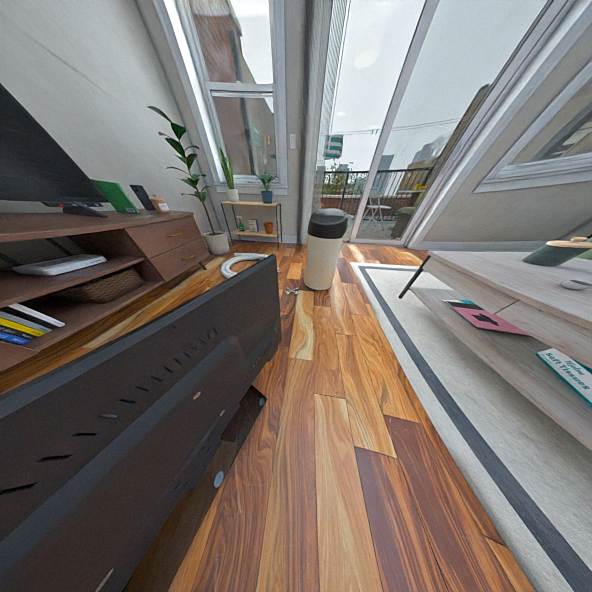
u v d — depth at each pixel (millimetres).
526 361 664
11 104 750
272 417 568
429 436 552
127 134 1211
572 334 502
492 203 1757
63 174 831
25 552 201
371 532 419
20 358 626
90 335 873
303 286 1307
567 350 508
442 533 432
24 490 191
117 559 309
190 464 392
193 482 441
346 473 476
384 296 1202
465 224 1897
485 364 774
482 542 435
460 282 759
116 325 927
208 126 1686
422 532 429
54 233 645
